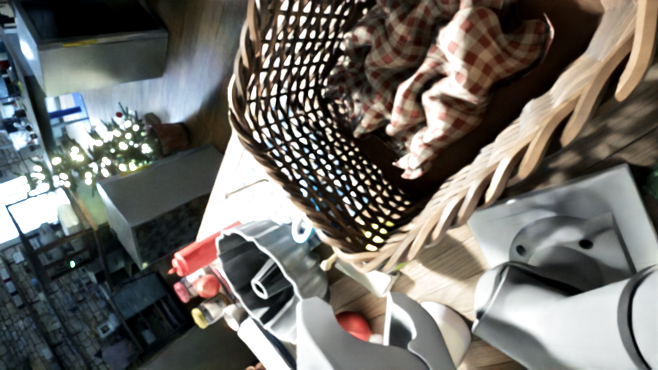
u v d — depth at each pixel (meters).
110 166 2.222
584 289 0.233
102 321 5.255
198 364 2.051
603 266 0.260
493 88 0.283
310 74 0.438
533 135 0.183
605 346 0.118
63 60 1.870
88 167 2.178
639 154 0.245
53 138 3.655
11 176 5.663
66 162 2.072
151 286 5.339
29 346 4.583
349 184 0.383
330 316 0.211
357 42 0.317
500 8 0.243
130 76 2.346
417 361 0.170
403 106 0.306
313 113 0.425
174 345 2.046
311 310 0.223
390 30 0.287
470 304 0.418
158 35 2.214
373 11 0.316
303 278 0.517
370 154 0.417
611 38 0.176
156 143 2.569
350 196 0.374
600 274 0.259
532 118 0.222
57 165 2.073
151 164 2.151
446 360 0.170
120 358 4.979
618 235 0.250
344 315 0.555
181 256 0.628
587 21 0.229
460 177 0.298
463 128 0.286
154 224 1.912
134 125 2.380
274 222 0.592
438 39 0.277
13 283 4.751
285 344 0.773
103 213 2.531
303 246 0.551
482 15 0.236
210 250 0.662
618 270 0.252
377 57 0.301
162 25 2.256
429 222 0.248
